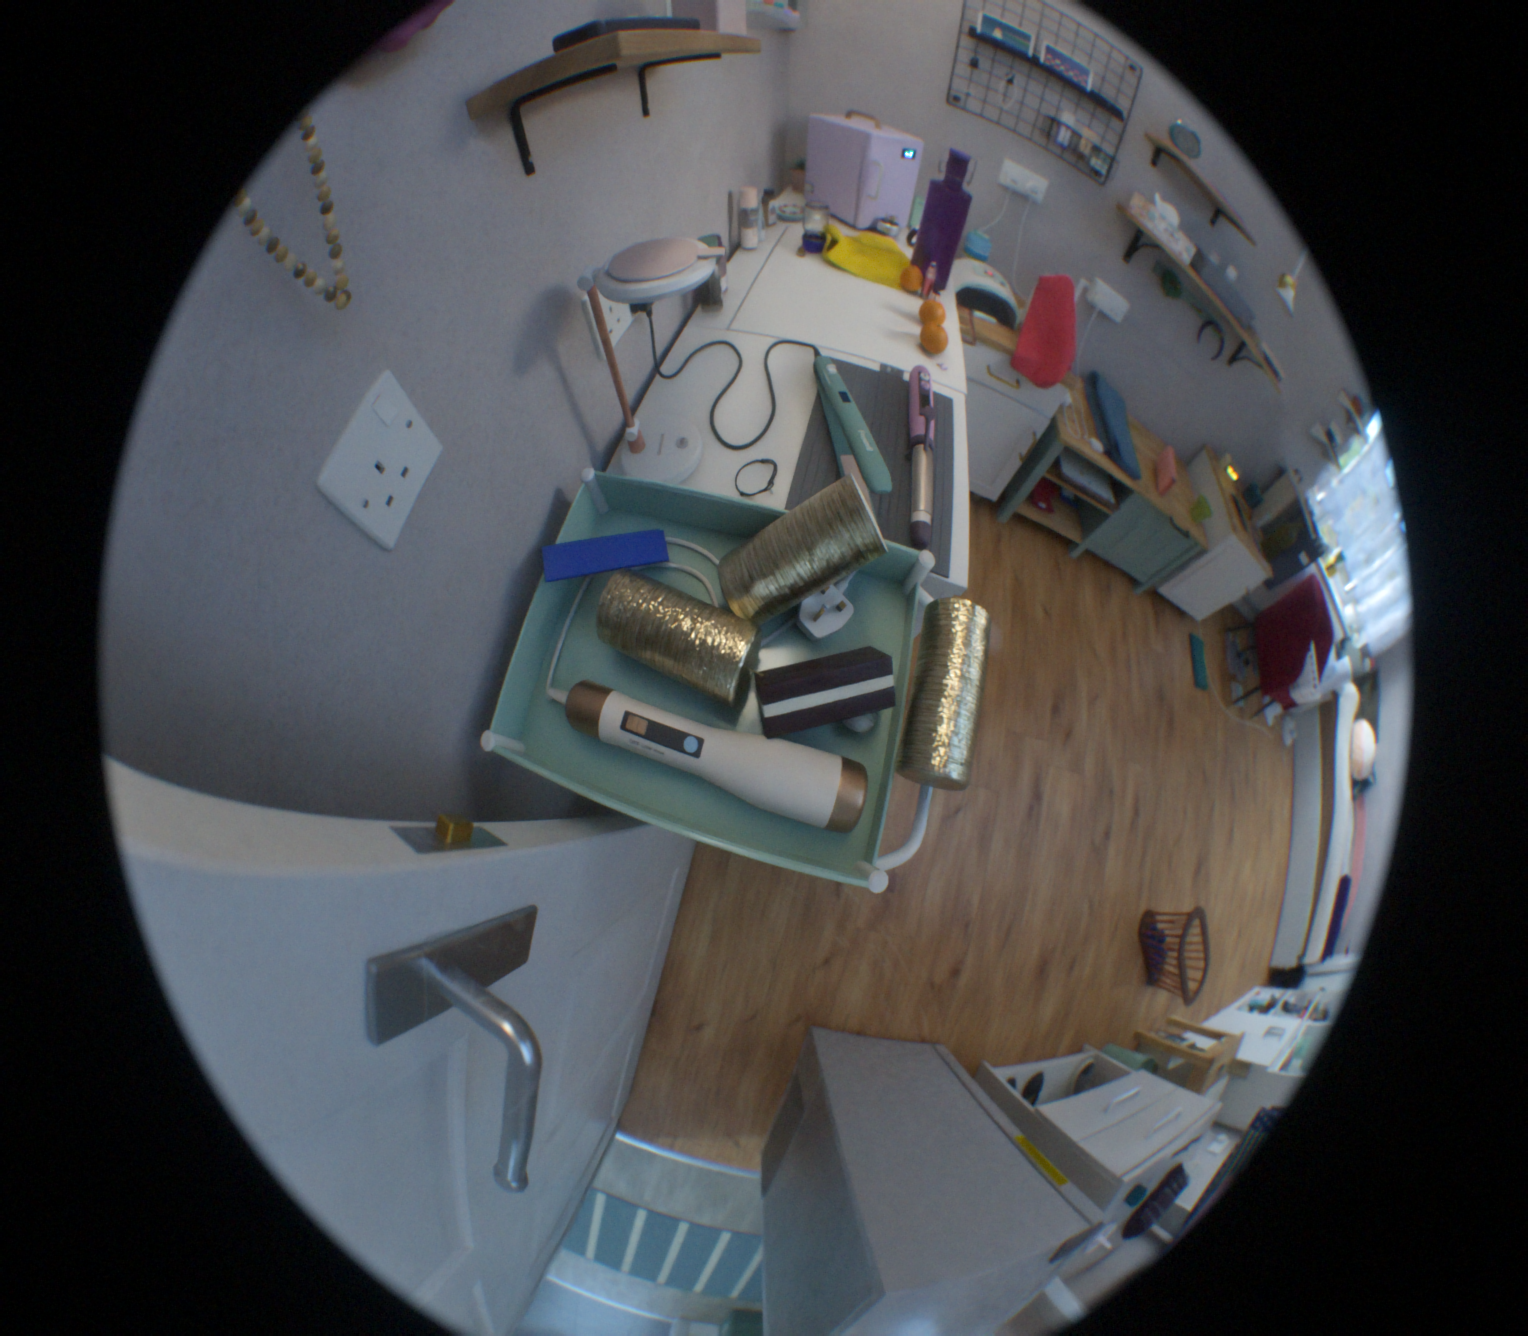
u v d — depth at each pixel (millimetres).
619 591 354
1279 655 746
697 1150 799
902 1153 423
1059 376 721
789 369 535
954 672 324
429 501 245
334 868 75
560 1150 301
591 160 229
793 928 1017
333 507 155
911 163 533
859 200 621
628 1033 659
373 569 205
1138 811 1056
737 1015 947
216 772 73
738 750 335
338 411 134
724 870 1061
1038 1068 763
